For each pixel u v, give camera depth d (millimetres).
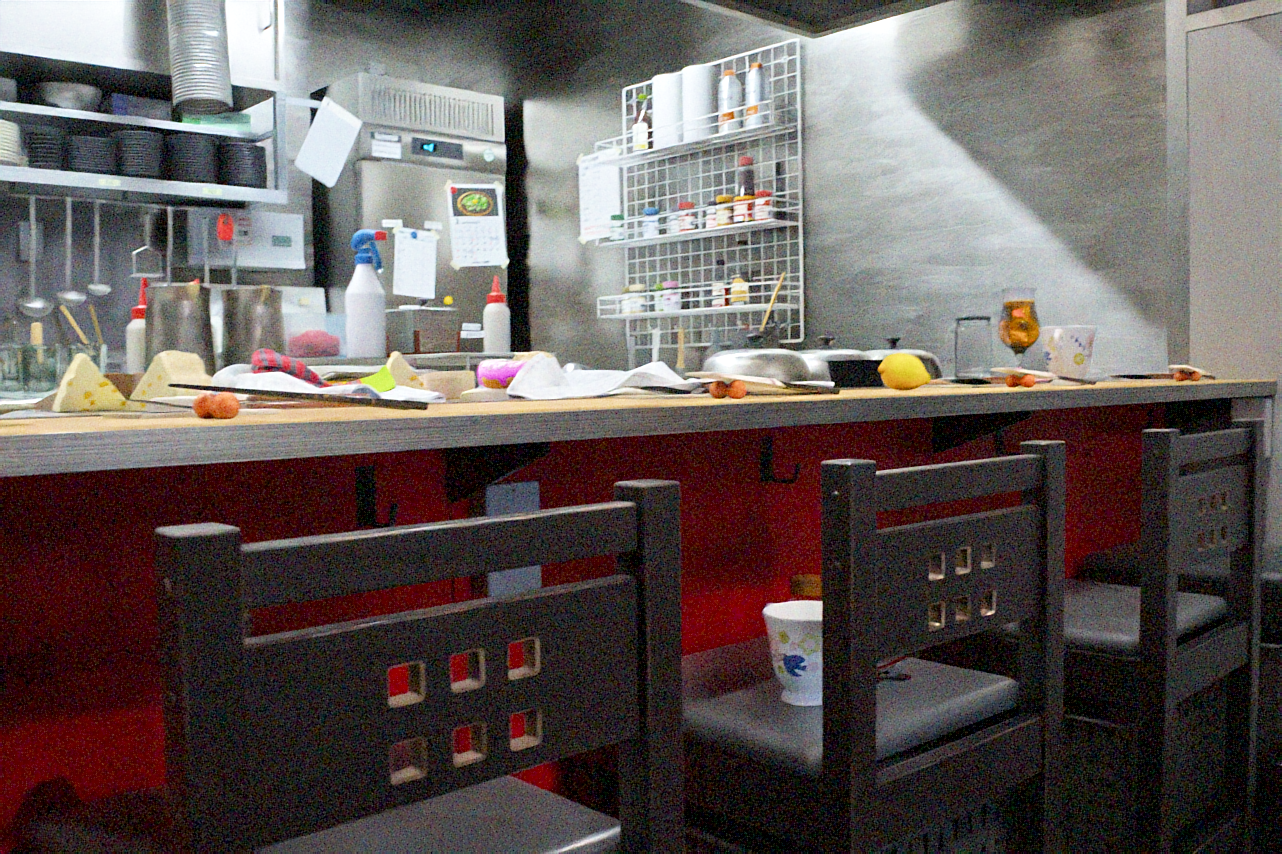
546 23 4204
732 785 1117
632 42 3866
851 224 3233
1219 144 2321
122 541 985
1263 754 1882
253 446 837
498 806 911
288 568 643
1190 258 2378
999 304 2903
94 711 972
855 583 991
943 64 2986
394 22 4766
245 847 621
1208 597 1690
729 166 3566
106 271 3660
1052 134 2772
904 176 3094
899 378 1593
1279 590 1859
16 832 931
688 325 3734
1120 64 2636
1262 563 1945
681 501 1444
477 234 4270
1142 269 2625
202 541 601
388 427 913
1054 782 1235
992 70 2882
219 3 3276
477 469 1166
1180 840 2108
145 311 1718
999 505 1961
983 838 1238
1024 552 1193
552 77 4193
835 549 1001
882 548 1030
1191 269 2378
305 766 654
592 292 4082
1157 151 2584
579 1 4060
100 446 764
